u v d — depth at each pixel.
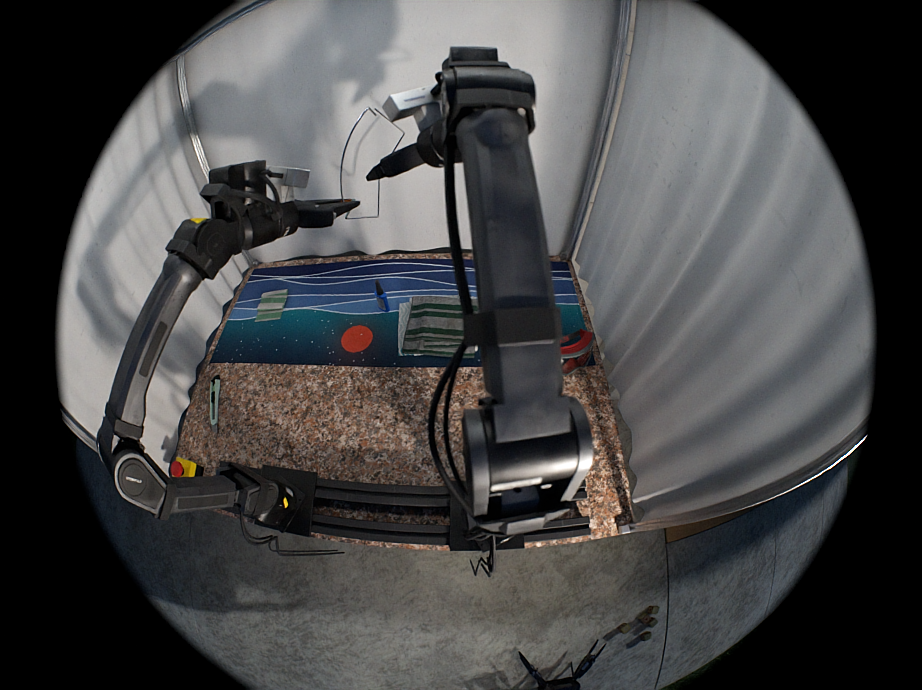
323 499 0.581
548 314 0.189
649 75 0.428
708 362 0.420
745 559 1.043
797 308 0.229
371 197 0.848
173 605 0.728
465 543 0.508
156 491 0.200
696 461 0.412
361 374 0.758
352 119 0.643
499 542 0.447
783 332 0.255
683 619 0.923
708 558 1.119
